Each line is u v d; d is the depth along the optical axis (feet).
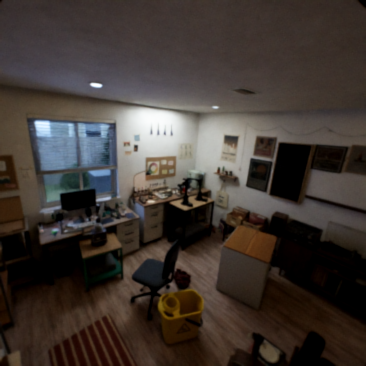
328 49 3.016
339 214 9.282
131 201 13.054
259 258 7.932
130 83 6.297
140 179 13.362
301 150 10.040
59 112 9.337
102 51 3.686
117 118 11.246
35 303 8.125
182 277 9.776
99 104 10.415
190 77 5.157
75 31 2.947
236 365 5.028
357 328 7.835
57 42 3.390
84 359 6.275
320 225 9.970
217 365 6.348
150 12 2.349
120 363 6.230
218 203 15.036
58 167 9.980
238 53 3.397
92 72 5.216
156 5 2.207
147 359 6.398
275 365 6.216
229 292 9.084
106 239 9.303
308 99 7.052
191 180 14.988
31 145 9.215
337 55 3.208
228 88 6.161
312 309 8.636
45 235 8.869
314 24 2.373
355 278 8.227
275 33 2.651
